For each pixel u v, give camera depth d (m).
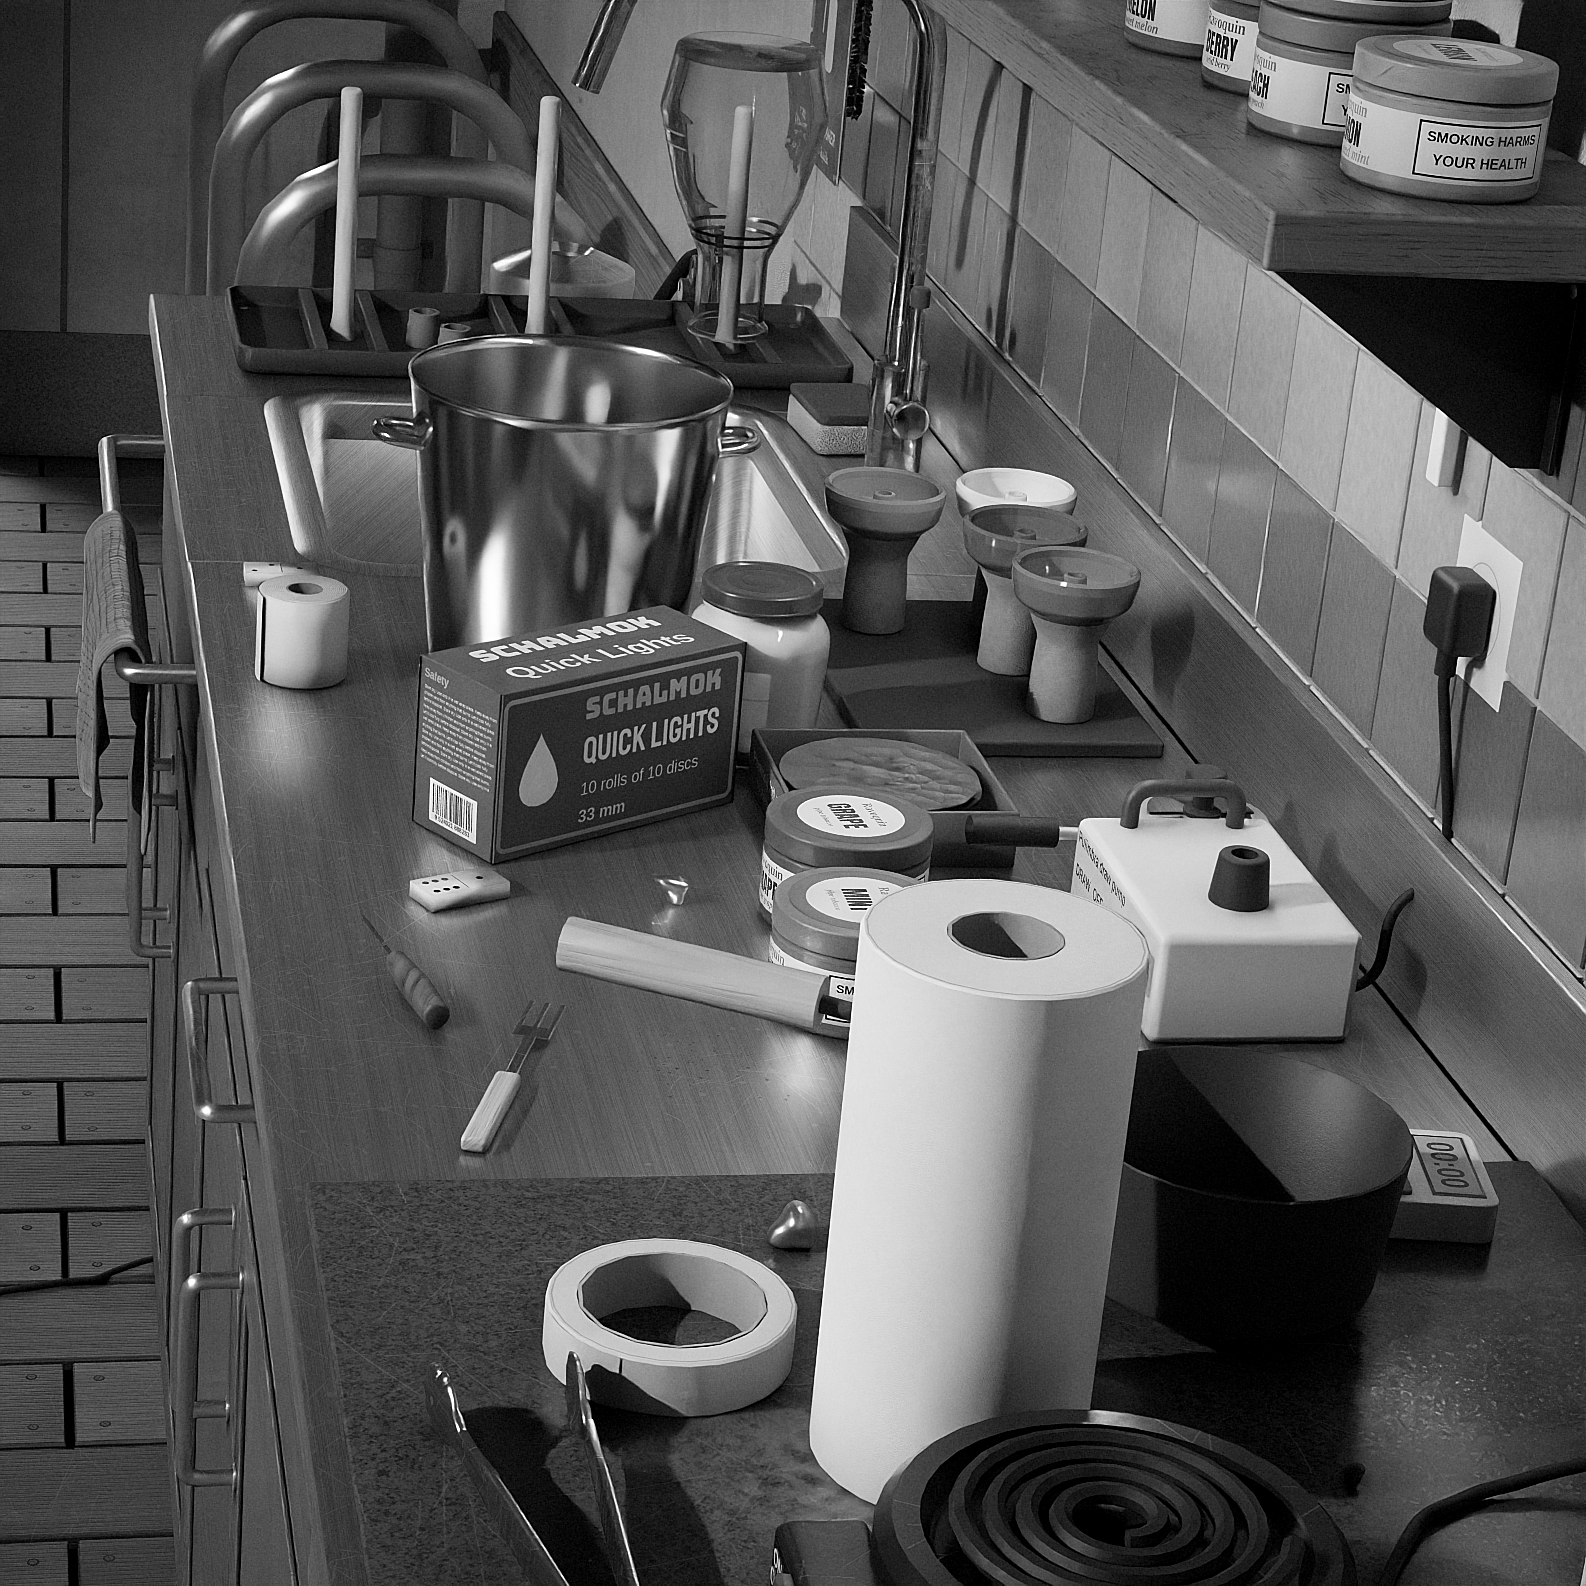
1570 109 1.757
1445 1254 1.641
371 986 1.835
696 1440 1.441
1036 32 1.930
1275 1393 1.514
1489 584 1.828
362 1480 1.394
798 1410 1.469
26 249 5.499
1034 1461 1.304
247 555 2.449
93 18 5.389
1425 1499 1.447
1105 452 2.477
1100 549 2.437
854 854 1.906
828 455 2.793
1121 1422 1.347
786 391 2.955
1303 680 2.100
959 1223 1.353
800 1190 1.645
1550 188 1.657
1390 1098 1.816
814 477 2.729
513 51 5.241
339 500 2.851
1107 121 1.794
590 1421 1.409
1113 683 2.327
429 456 2.194
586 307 3.096
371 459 2.844
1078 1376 1.403
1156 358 2.369
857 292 3.133
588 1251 1.524
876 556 2.354
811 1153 1.706
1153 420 2.375
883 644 2.359
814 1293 1.559
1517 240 1.590
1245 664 2.152
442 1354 1.485
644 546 2.190
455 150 5.237
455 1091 1.734
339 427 2.828
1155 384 2.371
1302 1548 1.269
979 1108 1.335
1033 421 2.596
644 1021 1.824
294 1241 1.586
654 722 2.041
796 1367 1.500
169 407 2.759
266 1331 1.880
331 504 2.851
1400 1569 1.393
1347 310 1.713
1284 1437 1.482
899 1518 1.274
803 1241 1.588
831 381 2.958
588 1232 1.591
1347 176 1.638
